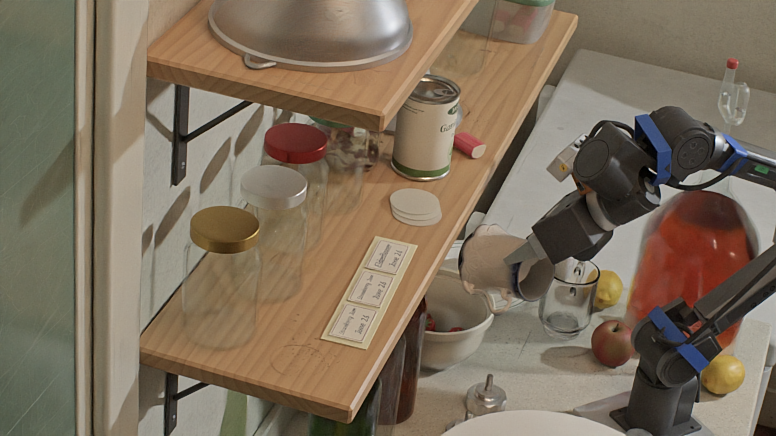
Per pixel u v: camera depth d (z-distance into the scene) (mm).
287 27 1363
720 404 2243
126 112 1328
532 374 2261
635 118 1932
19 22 1148
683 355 2051
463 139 1896
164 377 1642
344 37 1368
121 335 1440
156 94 1437
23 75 1175
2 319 1240
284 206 1549
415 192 1809
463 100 2022
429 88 1821
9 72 1153
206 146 1597
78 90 1271
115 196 1349
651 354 2082
